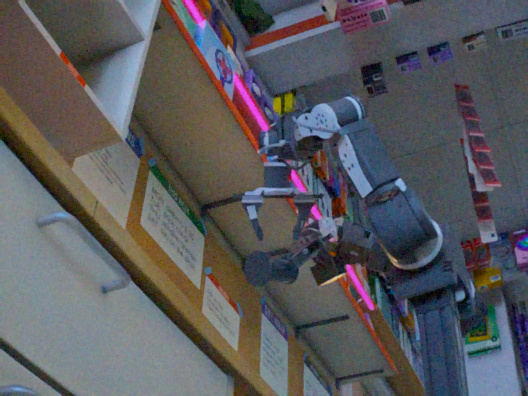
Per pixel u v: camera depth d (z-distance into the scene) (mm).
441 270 1206
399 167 3559
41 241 689
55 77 1058
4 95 665
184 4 1946
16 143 682
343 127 1216
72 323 700
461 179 3606
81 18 1289
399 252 1181
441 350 1161
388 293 3639
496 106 3236
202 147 1892
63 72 1051
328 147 3171
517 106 3227
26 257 660
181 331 910
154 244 1720
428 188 3664
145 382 795
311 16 2800
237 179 1977
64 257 719
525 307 4172
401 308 3709
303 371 2456
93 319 737
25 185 688
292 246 1564
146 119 1824
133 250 824
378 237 1179
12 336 609
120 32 1312
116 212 1592
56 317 678
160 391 820
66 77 1058
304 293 2370
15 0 954
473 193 3018
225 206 2061
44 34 1003
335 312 2451
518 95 3178
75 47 1339
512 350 3917
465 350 4049
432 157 3498
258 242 2178
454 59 3050
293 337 2453
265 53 2783
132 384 769
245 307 2135
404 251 1182
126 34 1316
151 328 842
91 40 1327
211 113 1803
